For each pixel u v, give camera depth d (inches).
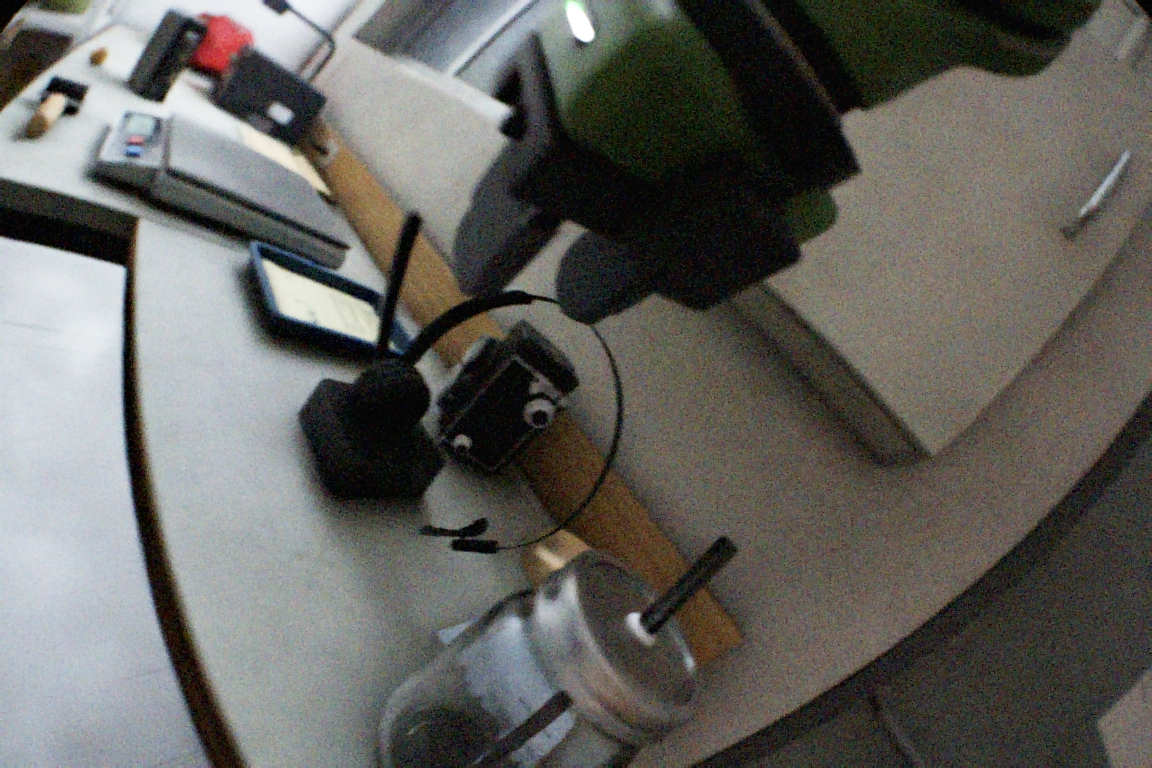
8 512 3.72
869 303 10.47
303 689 6.52
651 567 17.70
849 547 15.51
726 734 17.36
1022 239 8.29
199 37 12.91
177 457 7.16
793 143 2.85
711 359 17.79
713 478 17.80
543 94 3.08
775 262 3.80
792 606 16.41
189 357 8.84
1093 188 6.75
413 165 25.64
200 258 11.31
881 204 10.10
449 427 15.80
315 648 7.26
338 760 6.09
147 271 8.90
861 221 10.40
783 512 16.62
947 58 2.07
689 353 18.18
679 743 18.23
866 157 10.14
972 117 8.41
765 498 16.92
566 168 3.31
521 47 3.31
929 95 8.94
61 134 6.97
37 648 3.33
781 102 2.56
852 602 15.41
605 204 3.85
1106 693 12.88
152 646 5.01
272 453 9.48
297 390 11.71
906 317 10.04
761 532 16.98
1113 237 6.68
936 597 13.98
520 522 16.98
